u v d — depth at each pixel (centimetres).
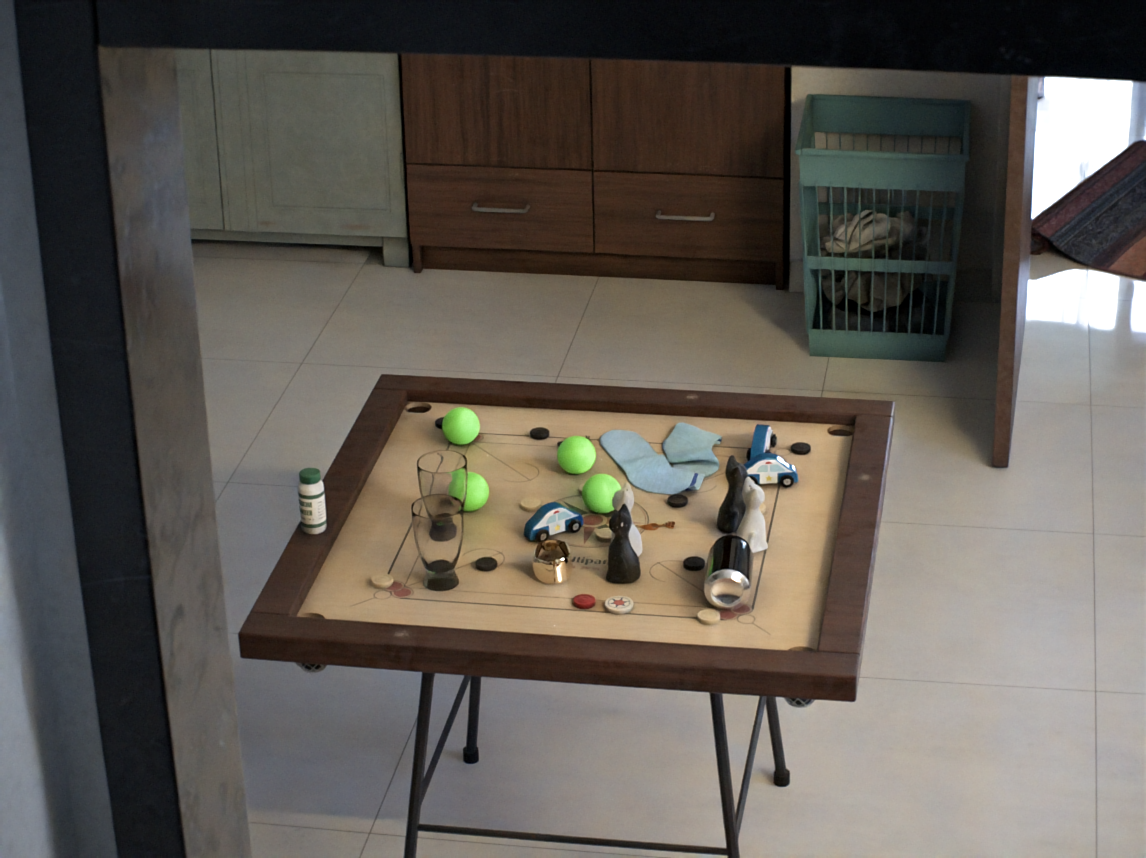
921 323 588.4
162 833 168.4
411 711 459.3
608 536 382.4
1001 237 609.5
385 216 634.8
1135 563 501.9
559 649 351.2
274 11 141.5
